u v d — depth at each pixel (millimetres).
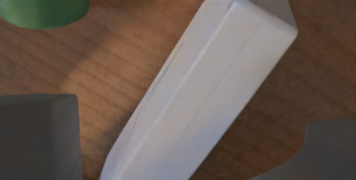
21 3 190
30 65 254
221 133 179
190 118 178
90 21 239
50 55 250
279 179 54
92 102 261
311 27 229
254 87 169
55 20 197
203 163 273
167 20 235
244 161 269
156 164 189
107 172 235
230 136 262
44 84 259
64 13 198
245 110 254
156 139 183
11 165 89
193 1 229
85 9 209
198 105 175
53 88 259
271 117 254
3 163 87
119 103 259
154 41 240
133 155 189
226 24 159
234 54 164
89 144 274
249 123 257
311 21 227
